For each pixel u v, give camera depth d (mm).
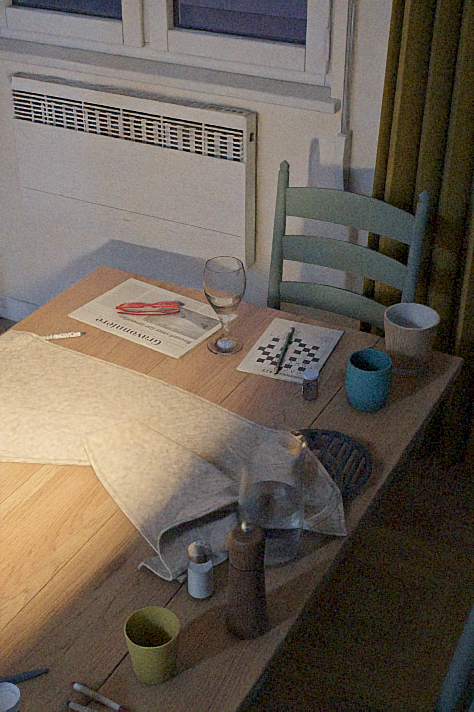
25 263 3374
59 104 2919
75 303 2086
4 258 3411
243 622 1287
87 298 2104
